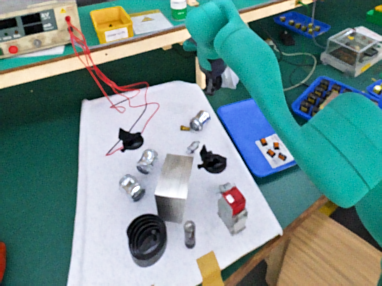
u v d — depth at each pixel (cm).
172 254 55.3
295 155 26.1
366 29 169.0
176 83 120.2
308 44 155.8
